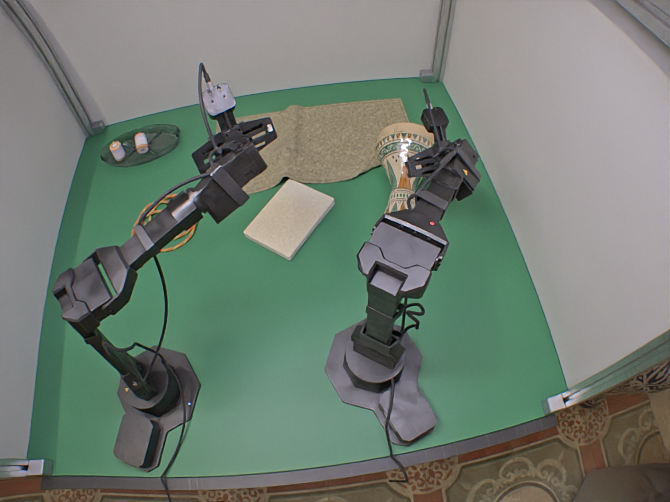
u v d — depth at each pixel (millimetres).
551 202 871
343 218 1113
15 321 834
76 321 493
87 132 1303
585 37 610
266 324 964
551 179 854
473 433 831
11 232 860
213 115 611
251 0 1070
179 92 1309
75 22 970
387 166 1078
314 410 864
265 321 968
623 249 637
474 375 898
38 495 1340
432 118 788
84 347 923
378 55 1328
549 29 712
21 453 758
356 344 805
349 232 1090
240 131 646
